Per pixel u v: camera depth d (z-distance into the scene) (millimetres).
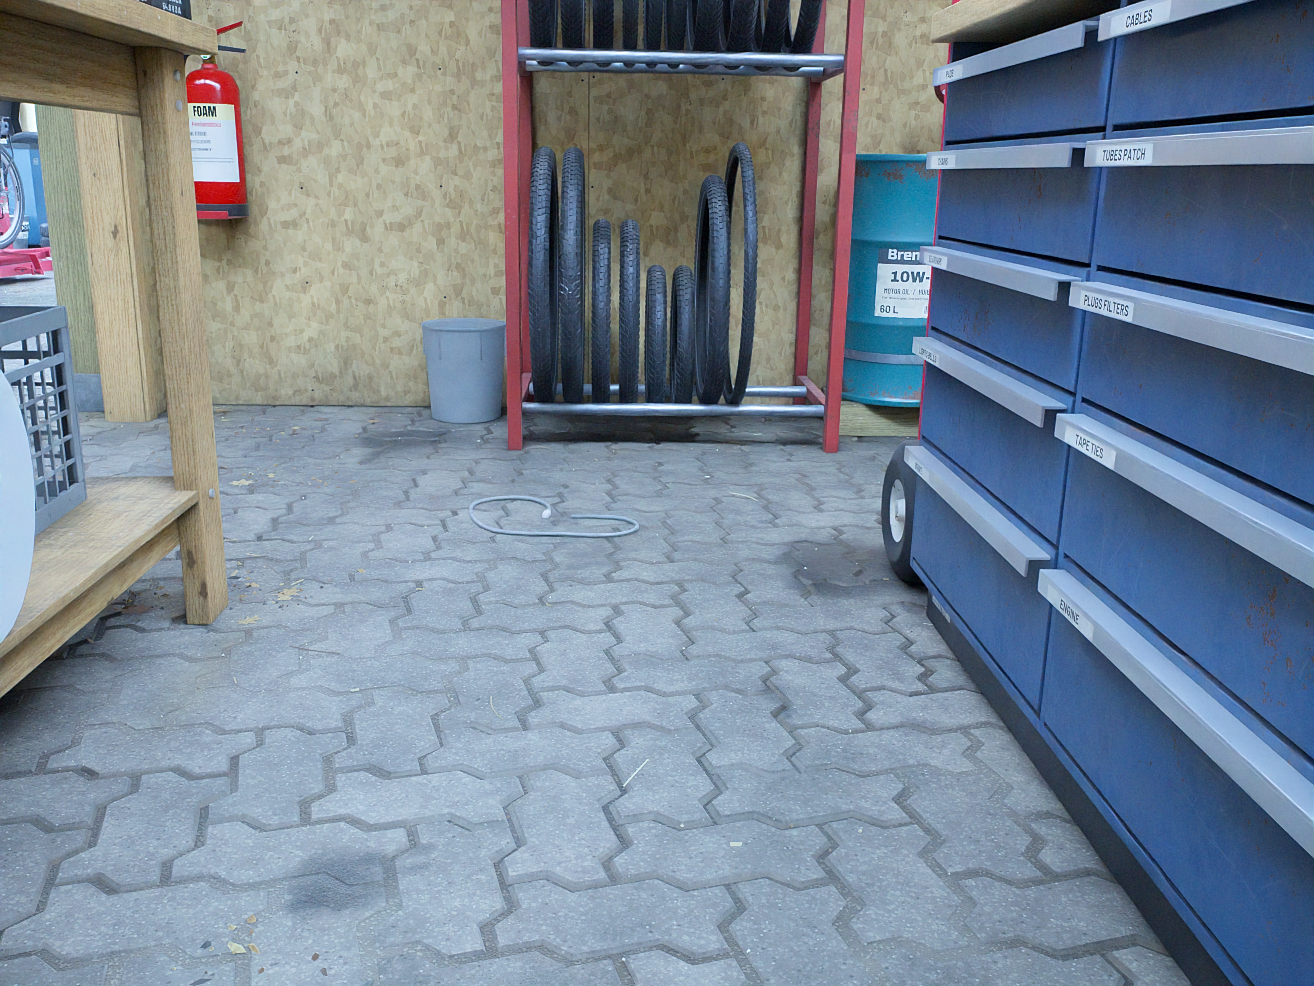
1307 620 823
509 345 2925
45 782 1349
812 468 2869
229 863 1198
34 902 1134
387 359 3488
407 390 3515
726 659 1739
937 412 1749
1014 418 1418
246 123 3300
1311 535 805
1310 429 822
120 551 1483
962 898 1166
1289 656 845
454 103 3307
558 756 1431
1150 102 1068
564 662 1705
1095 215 1192
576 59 2797
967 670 1692
